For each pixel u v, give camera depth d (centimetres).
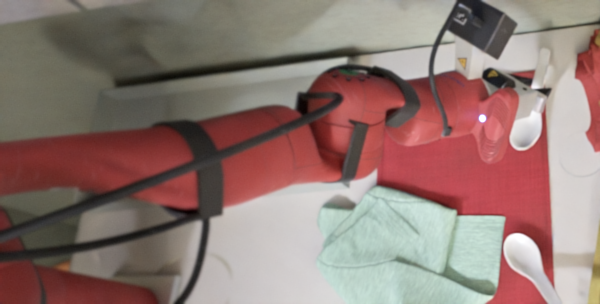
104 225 91.4
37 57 91.6
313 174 50.4
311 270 82.6
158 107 96.4
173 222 39.4
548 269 76.2
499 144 66.2
